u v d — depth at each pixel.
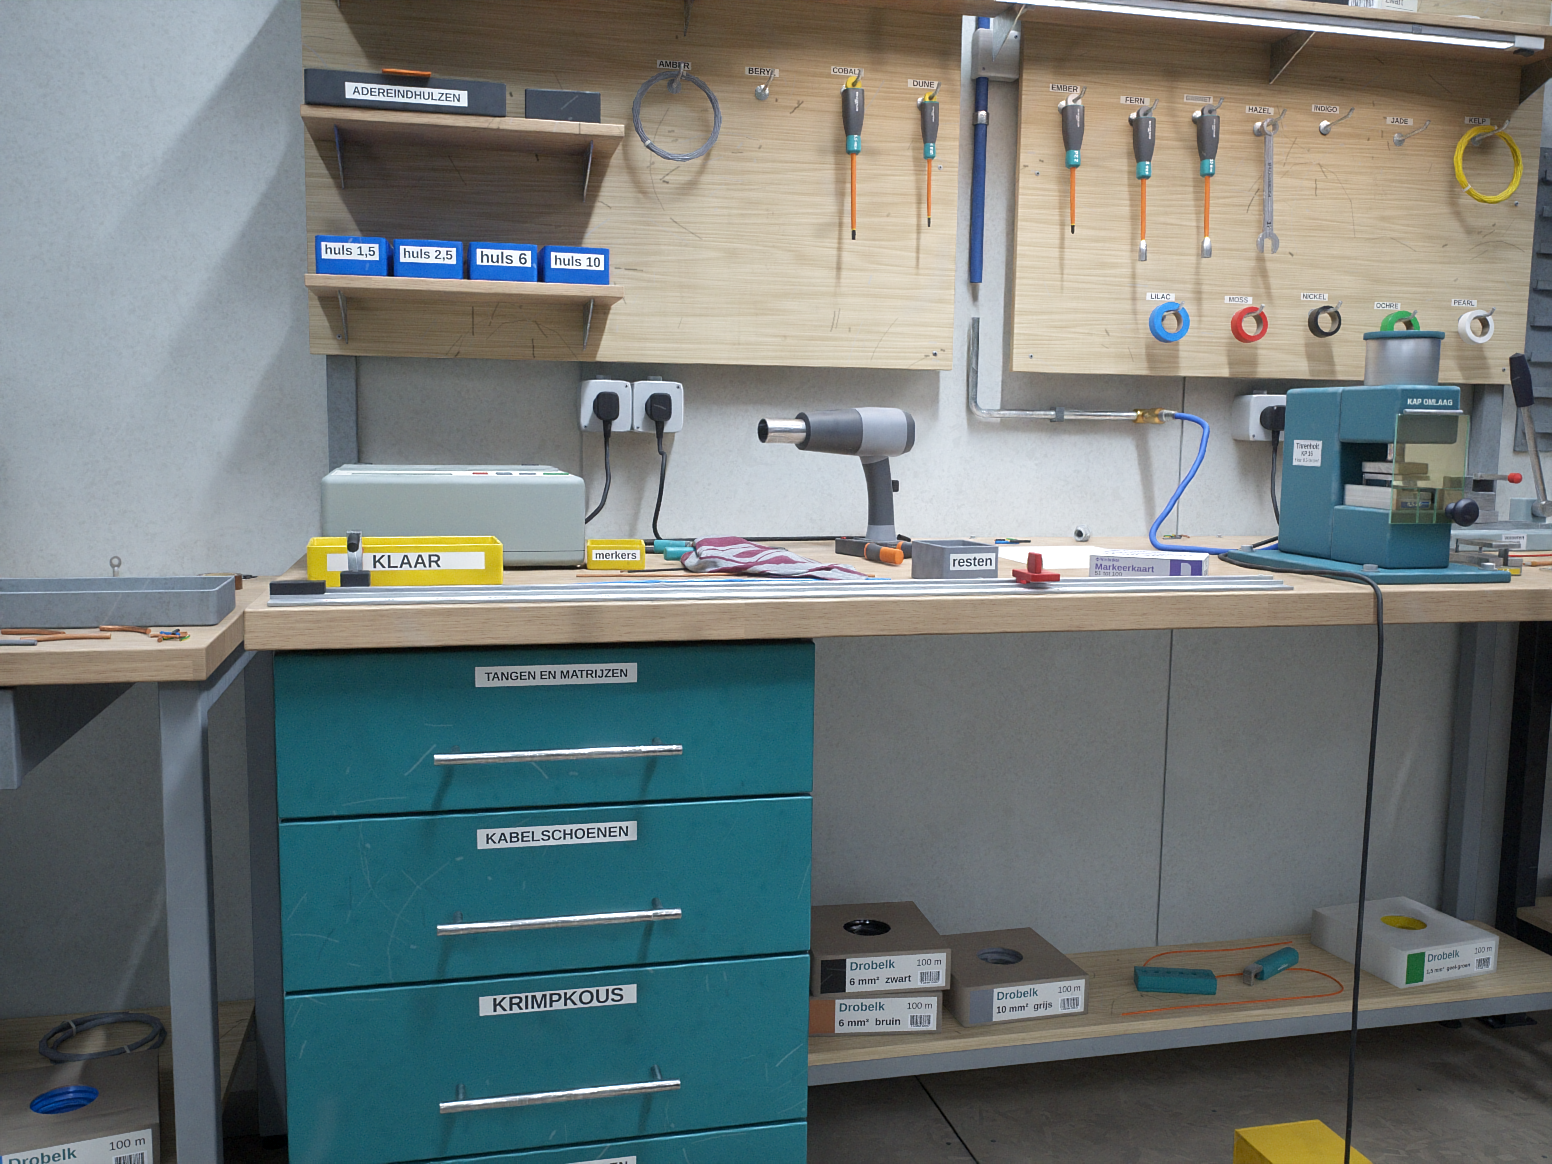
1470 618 1.579
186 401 1.914
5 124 1.821
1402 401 1.621
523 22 1.909
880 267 2.072
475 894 1.370
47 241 1.850
